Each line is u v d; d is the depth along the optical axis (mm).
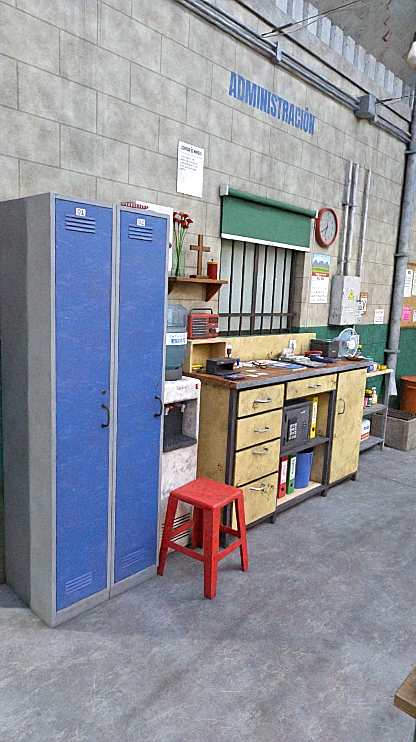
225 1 2911
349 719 1726
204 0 2746
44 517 2064
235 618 2226
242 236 3288
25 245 1983
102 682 1835
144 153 2645
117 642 2043
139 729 1648
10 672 1863
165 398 2519
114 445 2204
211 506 2341
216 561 2375
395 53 4586
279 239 3589
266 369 3144
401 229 5017
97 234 1988
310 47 3533
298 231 3748
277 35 3287
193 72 2811
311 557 2772
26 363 2062
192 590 2418
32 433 2077
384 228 4829
